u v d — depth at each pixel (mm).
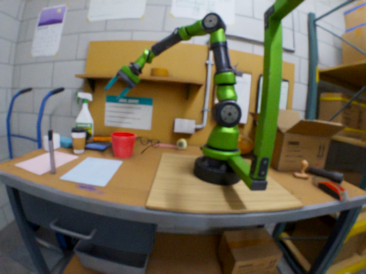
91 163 553
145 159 676
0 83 847
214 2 906
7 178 326
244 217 336
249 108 963
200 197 397
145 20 927
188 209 343
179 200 376
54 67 959
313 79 906
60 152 604
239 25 930
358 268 571
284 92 924
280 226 1059
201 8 913
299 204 351
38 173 393
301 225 933
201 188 446
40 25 903
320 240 719
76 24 919
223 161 495
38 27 905
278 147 647
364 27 538
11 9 759
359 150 1057
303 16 908
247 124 977
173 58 923
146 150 806
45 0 877
